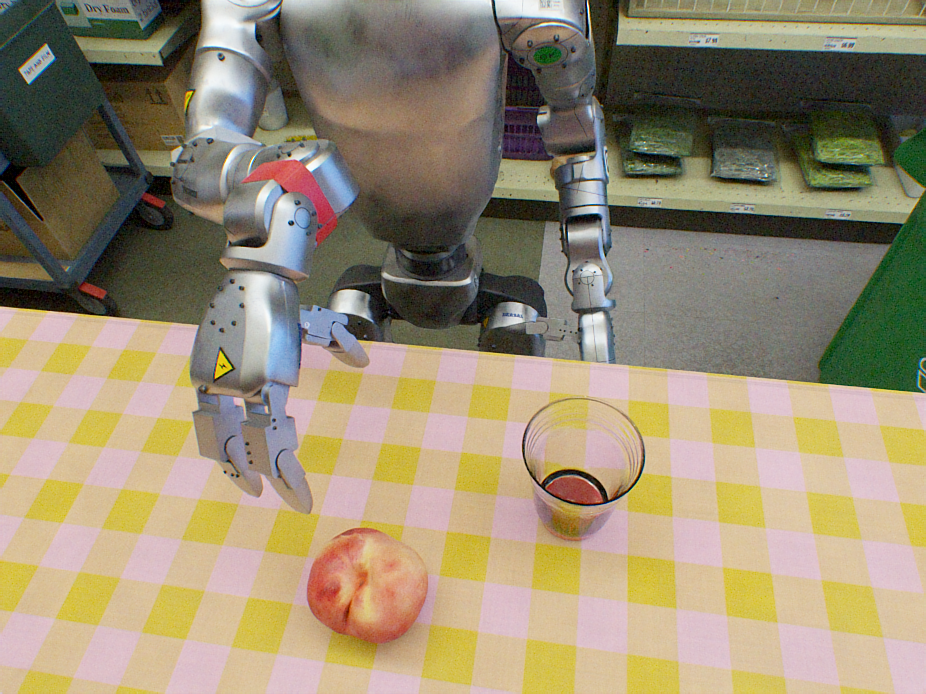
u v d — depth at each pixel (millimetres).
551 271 1871
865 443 607
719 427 625
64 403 677
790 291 1784
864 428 617
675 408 640
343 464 619
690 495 584
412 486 602
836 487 582
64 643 531
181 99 1947
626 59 1936
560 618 525
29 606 551
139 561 570
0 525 597
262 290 407
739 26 1460
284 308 411
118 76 1891
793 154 1906
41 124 1427
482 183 679
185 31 1821
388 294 852
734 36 1450
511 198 1897
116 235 2053
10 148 1416
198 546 576
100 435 651
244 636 528
